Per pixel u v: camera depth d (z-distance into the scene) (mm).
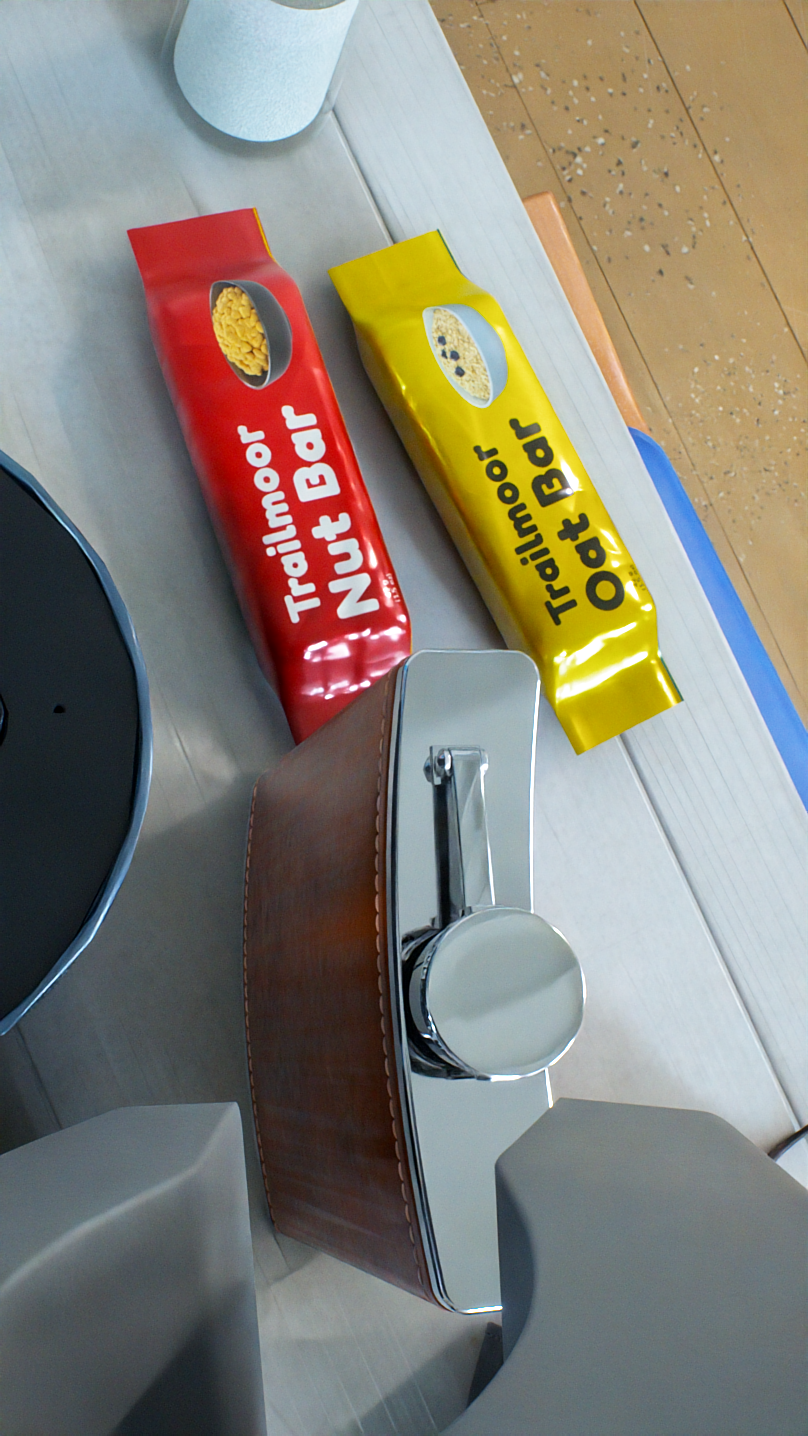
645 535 389
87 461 353
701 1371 92
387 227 386
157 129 374
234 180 377
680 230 1313
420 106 395
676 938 371
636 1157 130
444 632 369
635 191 1308
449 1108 229
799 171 1358
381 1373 333
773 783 386
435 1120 228
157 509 356
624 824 373
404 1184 232
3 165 361
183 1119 147
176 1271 128
